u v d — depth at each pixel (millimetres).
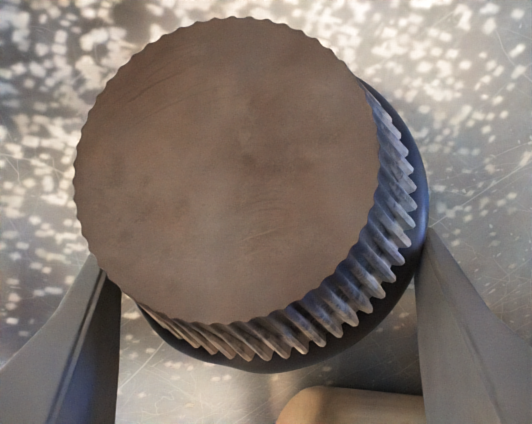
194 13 174
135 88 151
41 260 207
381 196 142
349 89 142
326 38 184
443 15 186
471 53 194
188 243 143
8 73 173
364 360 258
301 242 139
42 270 209
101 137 151
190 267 142
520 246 240
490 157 216
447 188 220
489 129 210
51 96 179
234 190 143
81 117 184
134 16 172
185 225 144
